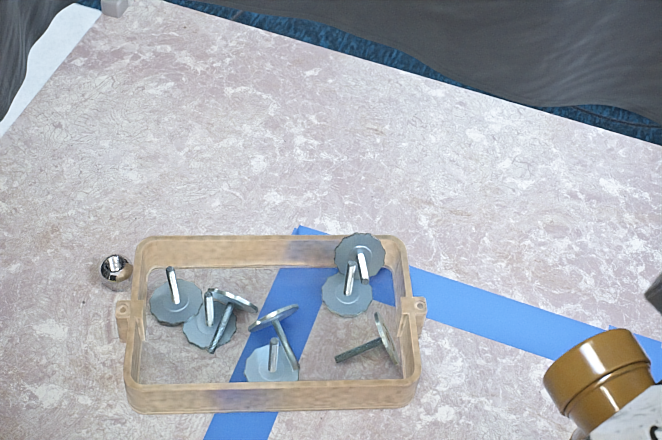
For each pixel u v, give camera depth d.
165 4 0.911
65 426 0.624
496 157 0.818
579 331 0.708
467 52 0.849
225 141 0.802
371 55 2.200
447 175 0.799
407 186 0.787
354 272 0.685
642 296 0.735
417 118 0.841
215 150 0.795
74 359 0.657
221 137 0.805
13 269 0.700
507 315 0.712
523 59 0.831
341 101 0.846
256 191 0.769
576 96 0.861
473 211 0.776
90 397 0.639
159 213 0.746
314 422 0.642
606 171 0.819
